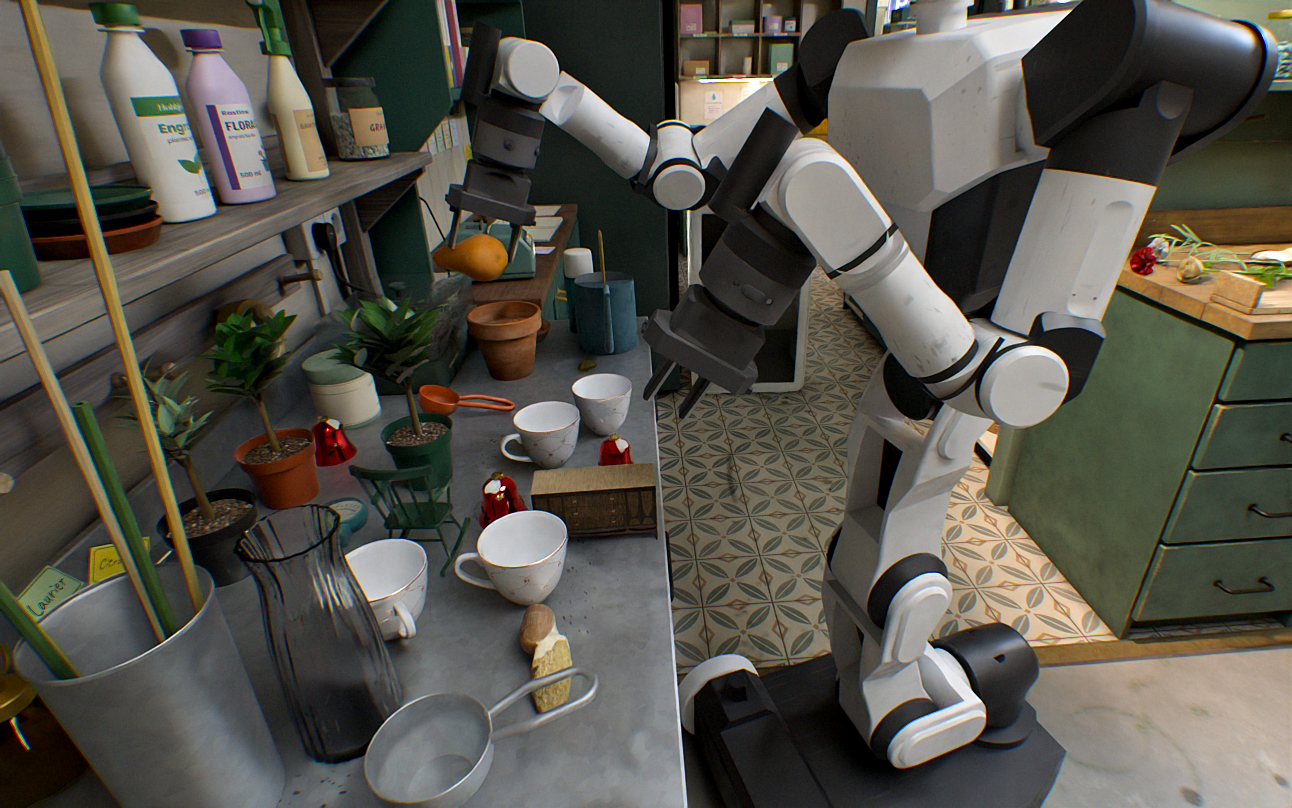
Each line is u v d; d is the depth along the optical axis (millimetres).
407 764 511
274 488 812
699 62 4920
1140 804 1336
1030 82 580
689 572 1965
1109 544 1732
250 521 705
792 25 4872
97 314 474
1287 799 1342
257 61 1089
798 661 1666
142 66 630
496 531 684
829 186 512
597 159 2523
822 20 885
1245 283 1321
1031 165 664
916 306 578
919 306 579
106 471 342
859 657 1208
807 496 2307
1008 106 616
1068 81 540
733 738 1268
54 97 325
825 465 2486
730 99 5265
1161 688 1583
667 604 677
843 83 751
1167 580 1602
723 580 1932
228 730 442
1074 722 1503
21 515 642
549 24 2308
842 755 1257
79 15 737
